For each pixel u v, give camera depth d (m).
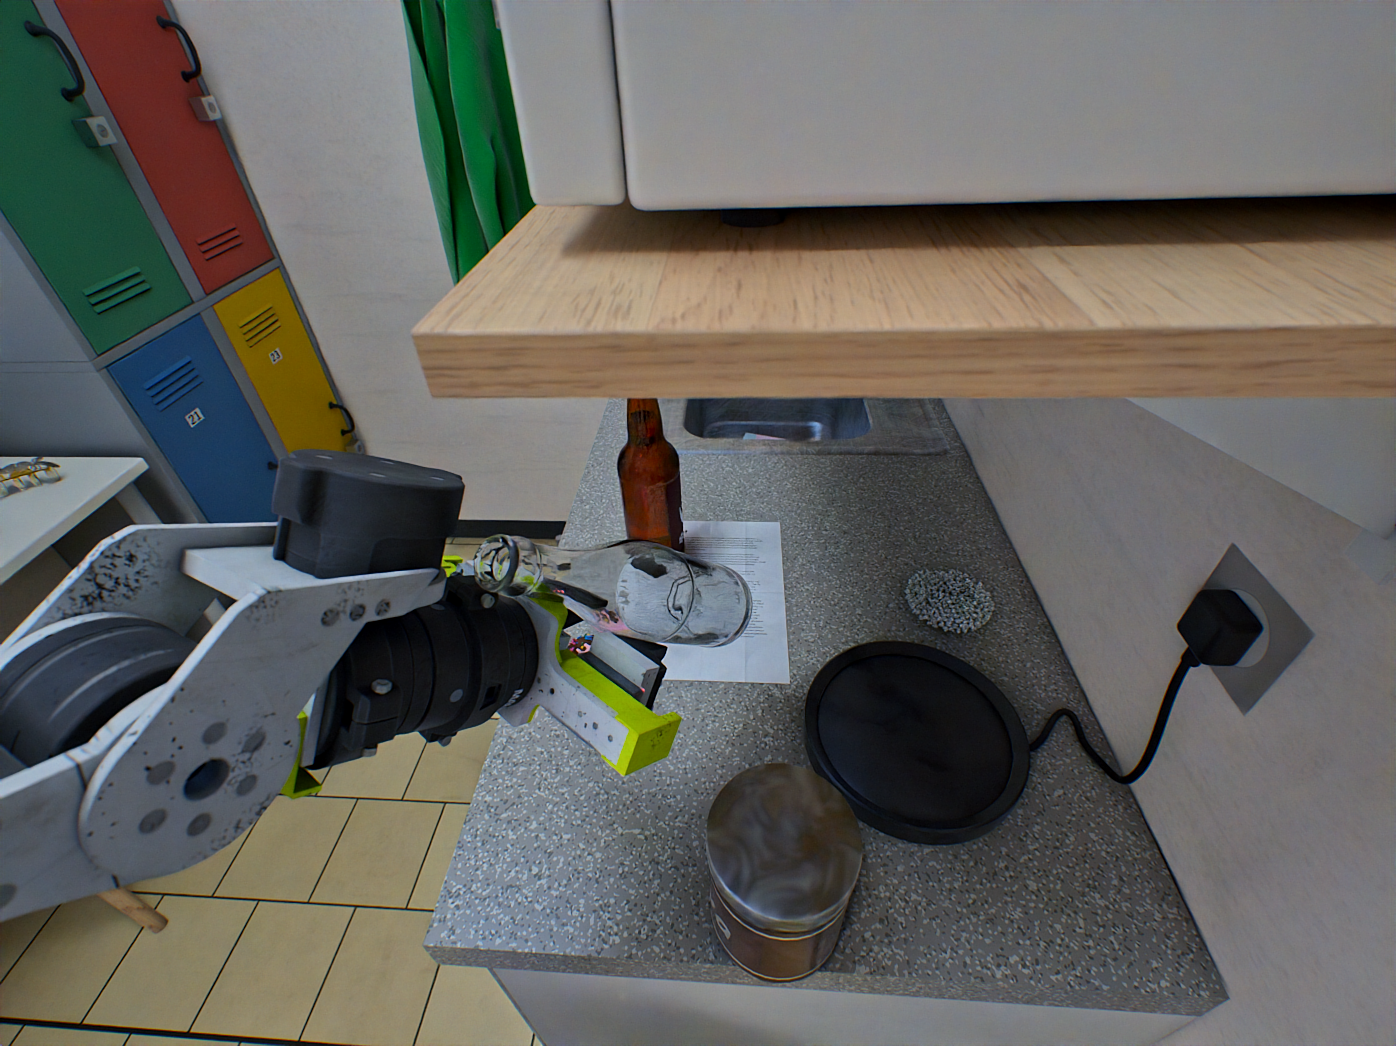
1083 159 0.183
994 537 0.749
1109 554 0.549
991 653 0.620
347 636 0.211
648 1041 0.571
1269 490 0.384
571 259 0.207
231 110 1.415
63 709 0.169
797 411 1.275
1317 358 0.154
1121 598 0.531
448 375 0.173
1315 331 0.150
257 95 1.394
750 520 0.790
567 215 0.250
